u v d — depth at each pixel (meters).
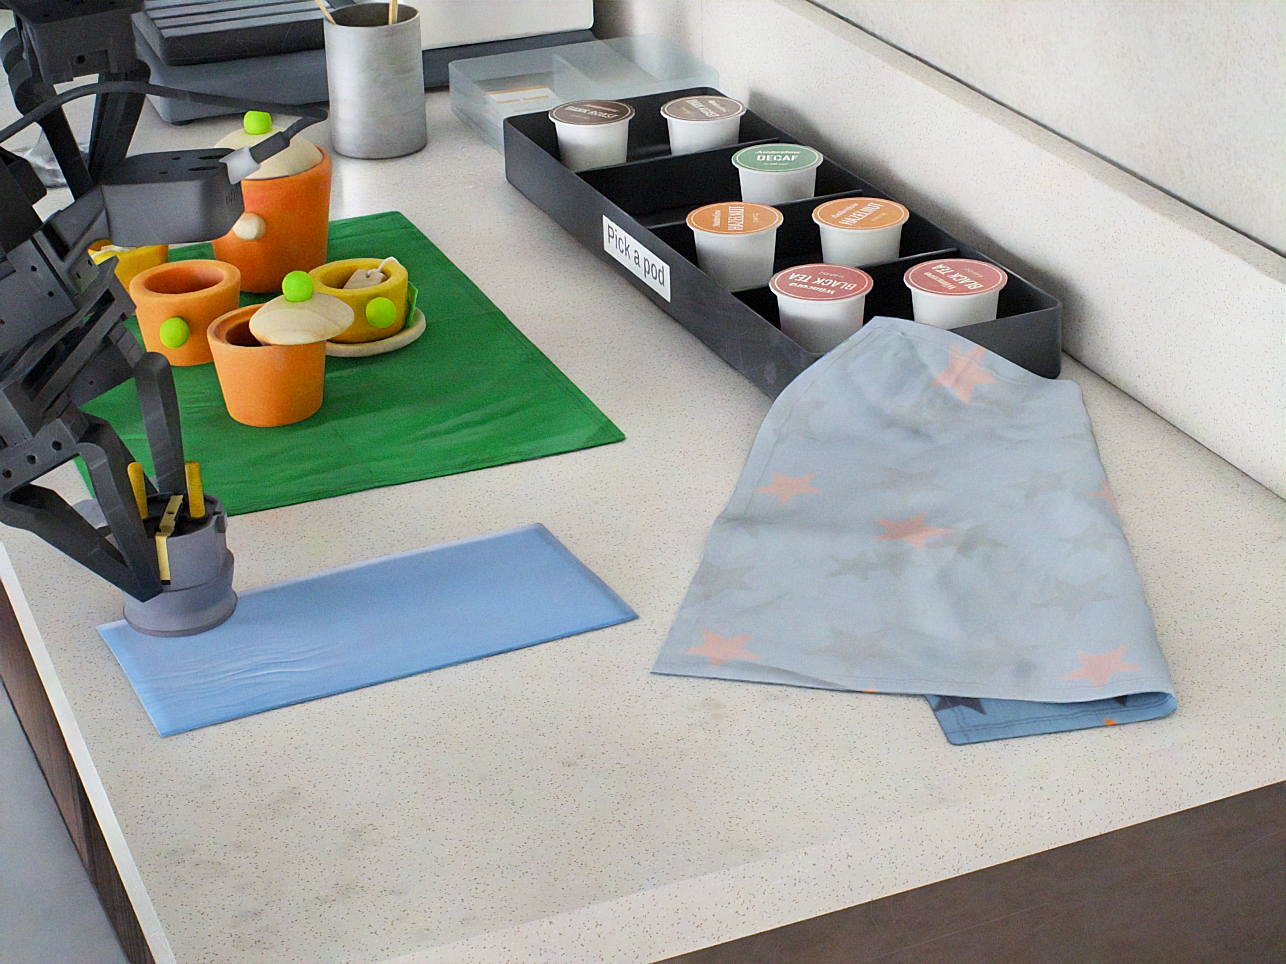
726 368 1.306
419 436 1.232
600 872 0.895
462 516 1.155
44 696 1.349
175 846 0.911
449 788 0.946
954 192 1.399
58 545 1.011
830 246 1.367
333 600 1.077
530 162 1.529
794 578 1.093
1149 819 0.974
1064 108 1.325
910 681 1.010
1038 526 1.130
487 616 1.064
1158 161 1.251
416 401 1.270
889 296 1.348
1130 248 1.242
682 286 1.345
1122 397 1.265
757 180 1.448
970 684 1.007
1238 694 1.000
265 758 0.966
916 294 1.280
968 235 1.393
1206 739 0.973
